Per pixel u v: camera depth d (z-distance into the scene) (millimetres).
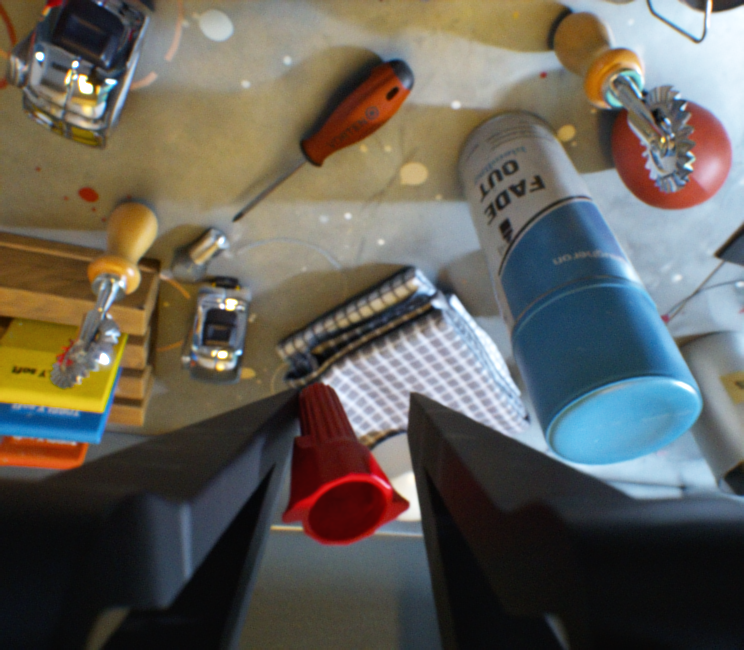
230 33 292
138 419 441
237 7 284
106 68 253
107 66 252
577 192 280
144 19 266
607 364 205
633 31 309
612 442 228
